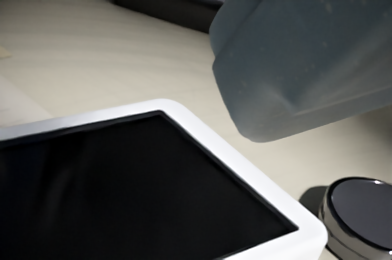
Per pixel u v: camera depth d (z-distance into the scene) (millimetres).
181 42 429
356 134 415
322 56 73
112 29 416
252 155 369
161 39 425
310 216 309
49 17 405
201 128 331
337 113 98
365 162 396
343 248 327
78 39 398
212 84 406
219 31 89
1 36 378
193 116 336
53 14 409
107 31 413
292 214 306
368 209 339
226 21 87
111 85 376
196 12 439
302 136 396
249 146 374
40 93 353
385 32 65
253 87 85
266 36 79
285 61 78
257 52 81
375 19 65
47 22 401
